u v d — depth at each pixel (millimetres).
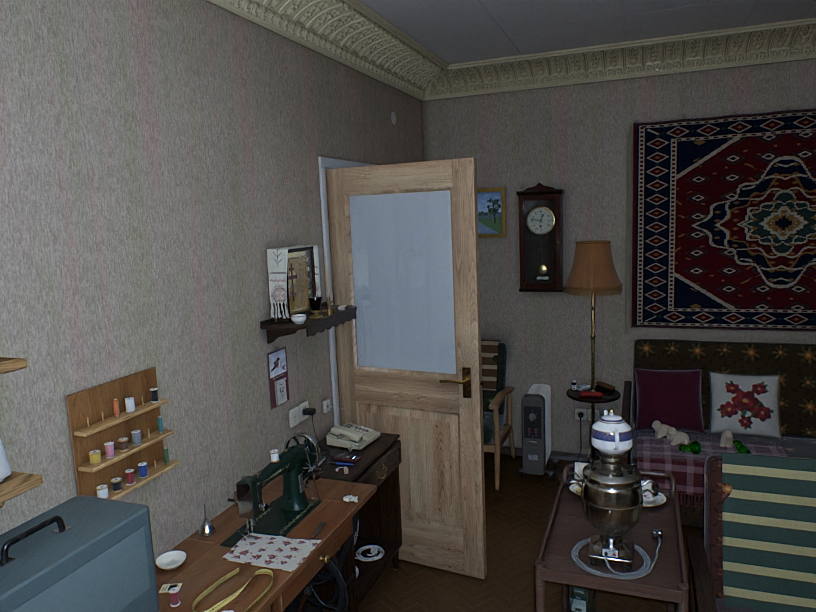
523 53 3859
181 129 2152
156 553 2064
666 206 3991
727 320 3963
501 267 4446
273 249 2635
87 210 1792
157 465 2020
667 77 3897
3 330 1561
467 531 3055
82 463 1777
